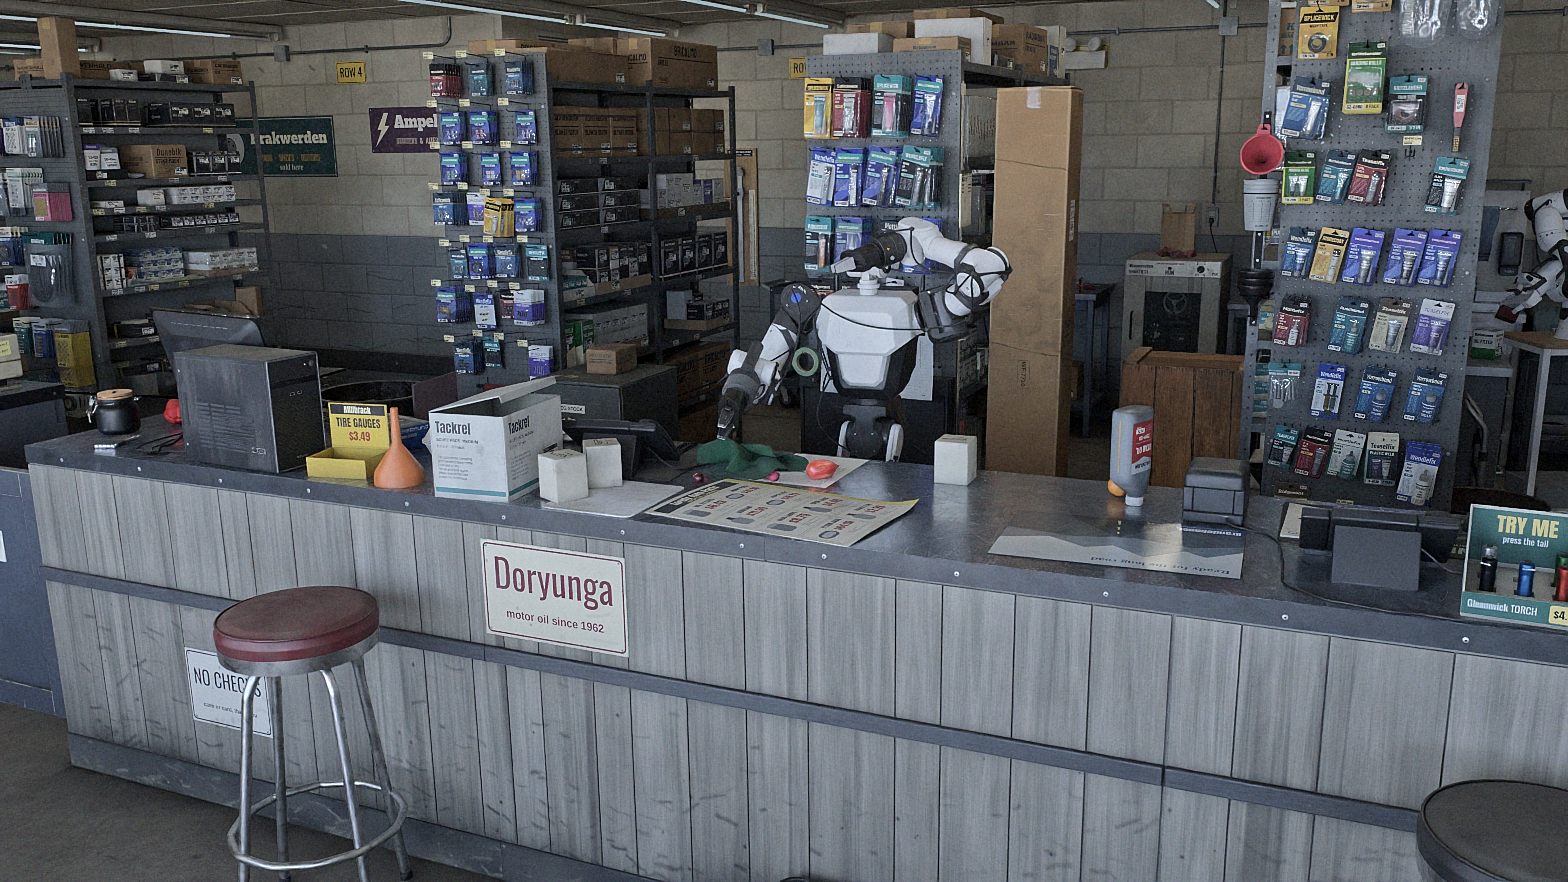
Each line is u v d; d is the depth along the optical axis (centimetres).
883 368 364.2
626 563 289.1
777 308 927.4
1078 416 853.5
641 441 326.3
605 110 607.1
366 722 311.2
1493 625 218.8
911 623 262.9
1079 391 818.5
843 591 267.8
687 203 684.3
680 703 291.2
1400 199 421.2
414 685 324.1
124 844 344.4
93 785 376.6
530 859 319.6
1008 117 470.5
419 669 322.2
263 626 281.8
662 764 297.0
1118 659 246.3
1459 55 405.7
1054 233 471.9
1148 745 247.5
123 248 717.5
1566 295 543.7
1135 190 807.9
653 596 288.0
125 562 359.7
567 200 583.2
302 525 328.3
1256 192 427.4
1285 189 428.2
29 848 343.0
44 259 659.4
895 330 359.2
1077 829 257.4
